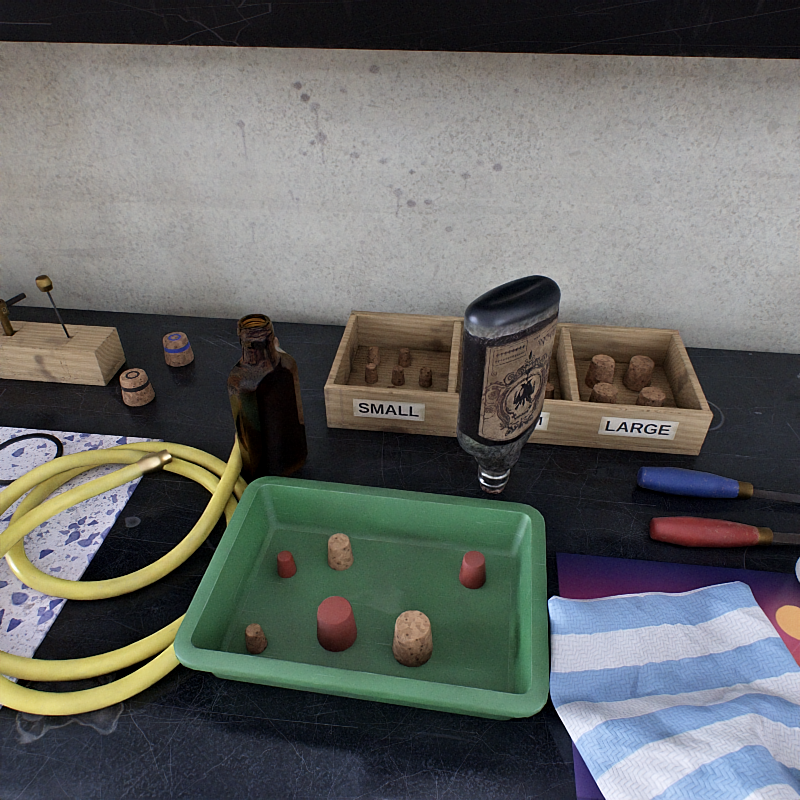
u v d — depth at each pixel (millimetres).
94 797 388
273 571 513
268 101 685
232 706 432
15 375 718
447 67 645
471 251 761
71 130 728
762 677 441
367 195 734
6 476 598
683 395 656
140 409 680
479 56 636
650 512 567
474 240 752
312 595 496
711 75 623
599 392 644
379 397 626
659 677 442
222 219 773
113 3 460
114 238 805
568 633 429
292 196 745
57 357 695
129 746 412
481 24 443
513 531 517
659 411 599
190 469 591
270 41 467
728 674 445
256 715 427
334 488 528
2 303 689
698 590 493
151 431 653
